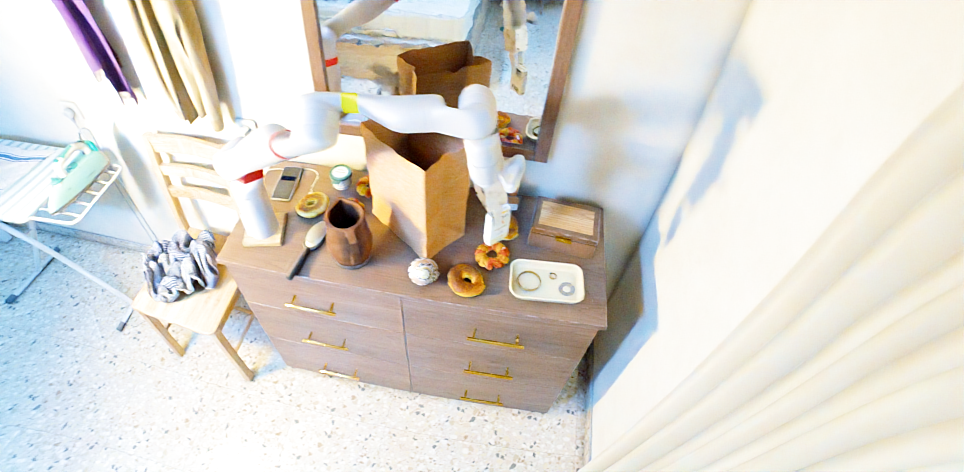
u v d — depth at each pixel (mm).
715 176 1100
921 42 500
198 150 1512
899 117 521
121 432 1673
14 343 1860
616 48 1127
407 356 1617
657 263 1439
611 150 1378
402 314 1392
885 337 370
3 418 1656
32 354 1835
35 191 1372
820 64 697
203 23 1196
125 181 1825
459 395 1834
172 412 1762
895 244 374
